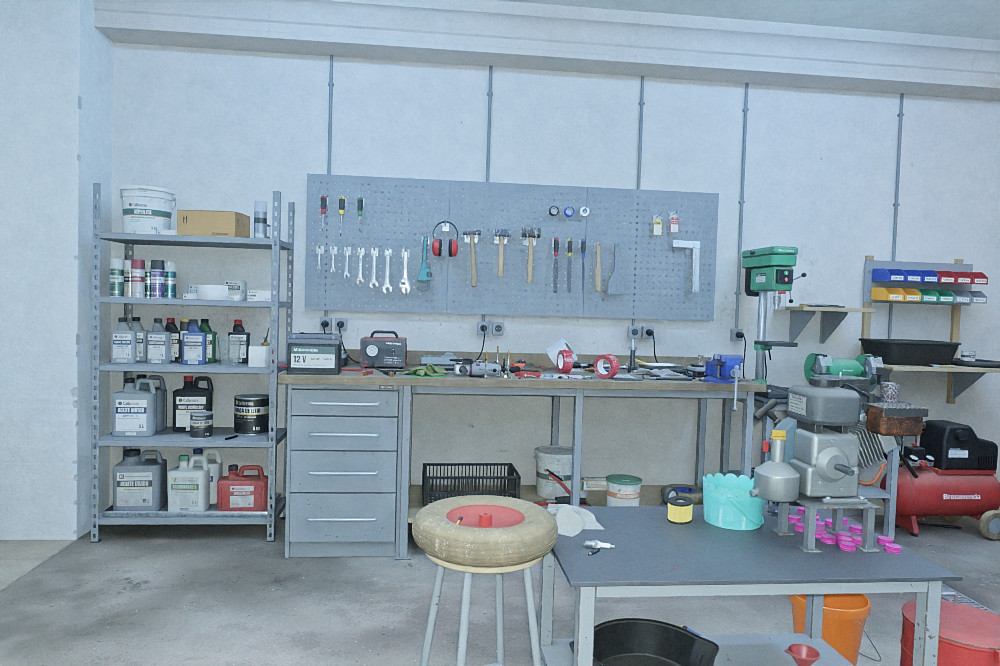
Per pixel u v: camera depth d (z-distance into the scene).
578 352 4.099
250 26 3.619
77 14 3.390
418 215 3.922
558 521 1.979
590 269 4.037
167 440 3.492
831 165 4.211
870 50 3.952
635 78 4.063
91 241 3.576
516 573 3.236
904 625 1.984
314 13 3.634
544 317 4.069
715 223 4.103
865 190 4.241
